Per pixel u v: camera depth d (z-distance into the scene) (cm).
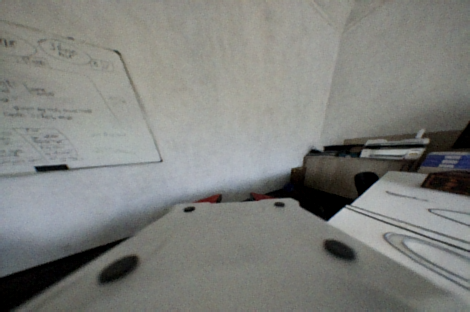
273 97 134.8
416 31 112.7
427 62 111.9
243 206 6.2
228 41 94.9
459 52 99.0
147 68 76.8
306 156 200.7
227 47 95.9
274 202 6.7
